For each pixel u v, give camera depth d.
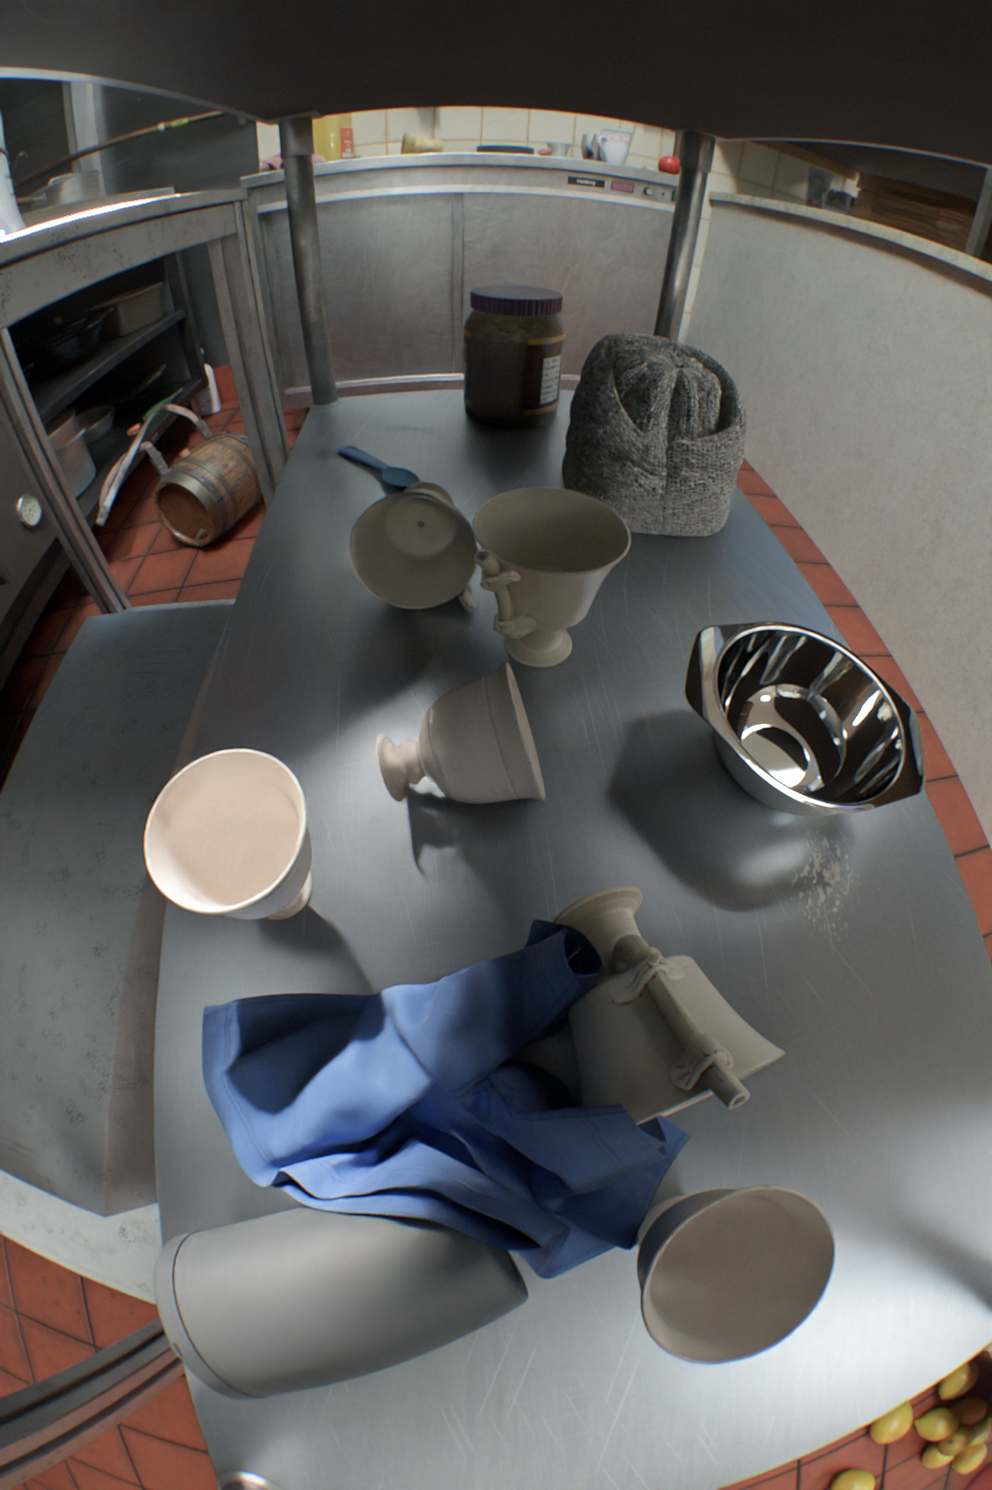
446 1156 0.192
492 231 1.032
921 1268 0.151
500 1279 0.133
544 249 1.084
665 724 0.375
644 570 0.475
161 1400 0.230
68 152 0.650
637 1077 0.179
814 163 1.014
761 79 0.155
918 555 0.908
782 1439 0.091
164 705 0.576
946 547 0.824
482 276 1.141
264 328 0.484
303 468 0.573
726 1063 0.168
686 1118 0.230
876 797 0.274
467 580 0.416
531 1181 0.200
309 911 0.290
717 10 0.080
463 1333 0.123
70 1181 0.273
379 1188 0.162
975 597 0.771
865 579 1.094
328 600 0.437
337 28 0.120
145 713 0.569
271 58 0.145
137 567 1.118
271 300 1.113
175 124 0.733
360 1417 0.117
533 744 0.354
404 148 0.835
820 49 0.086
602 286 1.182
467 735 0.283
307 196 0.424
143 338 1.054
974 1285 0.130
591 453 0.472
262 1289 0.117
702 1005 0.199
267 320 1.143
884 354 0.835
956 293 0.575
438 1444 0.109
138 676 0.601
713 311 1.481
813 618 0.454
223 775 0.255
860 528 1.078
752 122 0.269
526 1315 0.166
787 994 0.268
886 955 0.277
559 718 0.375
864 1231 0.177
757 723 0.378
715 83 0.189
